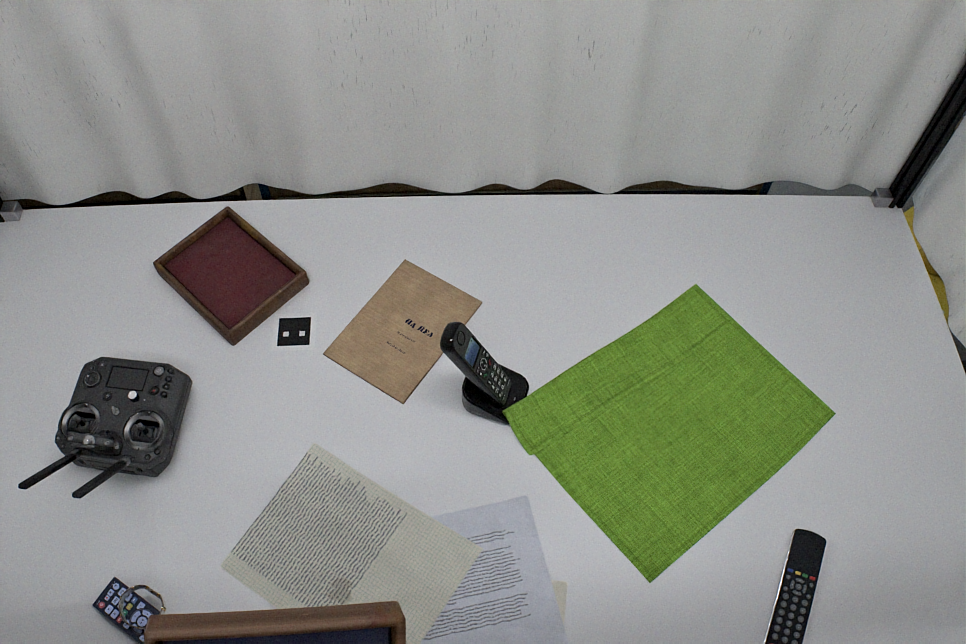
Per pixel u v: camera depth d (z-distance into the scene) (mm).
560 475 1090
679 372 1184
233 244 1263
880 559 1028
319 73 1135
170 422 1061
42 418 1105
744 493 1080
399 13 1054
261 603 979
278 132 1233
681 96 1221
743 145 1297
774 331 1230
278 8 1024
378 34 1093
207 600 976
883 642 964
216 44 1095
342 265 1274
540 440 1117
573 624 979
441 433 1121
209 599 977
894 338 1229
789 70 1161
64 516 1026
